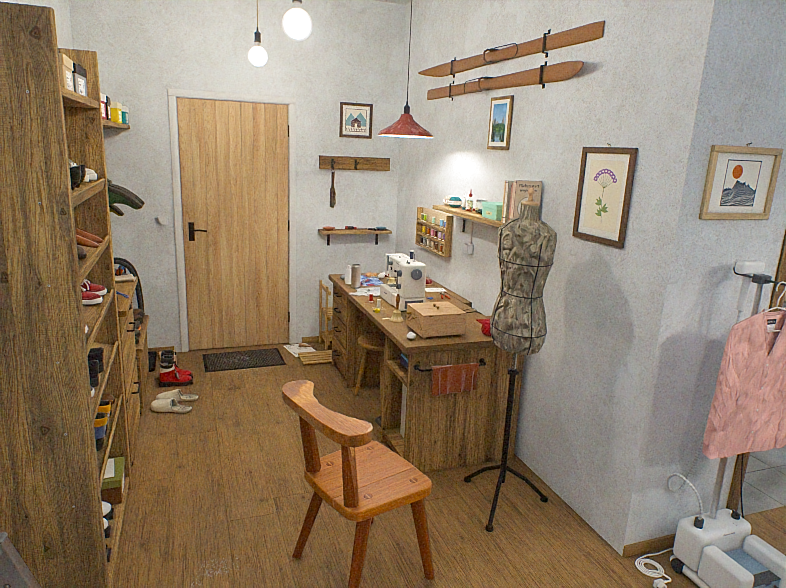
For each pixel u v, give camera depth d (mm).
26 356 1770
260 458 3215
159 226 4467
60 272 1744
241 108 4457
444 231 4031
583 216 2692
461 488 3016
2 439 1806
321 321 5060
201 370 4398
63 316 1777
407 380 2982
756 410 2237
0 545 1377
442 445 3144
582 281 2732
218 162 4498
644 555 2559
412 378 2973
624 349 2486
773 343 2213
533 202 2498
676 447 2503
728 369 2122
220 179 4535
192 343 4782
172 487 2913
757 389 2214
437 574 2398
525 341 2515
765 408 2257
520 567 2460
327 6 4482
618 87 2450
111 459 2782
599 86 2560
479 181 3643
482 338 3081
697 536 2366
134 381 3286
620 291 2493
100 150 2468
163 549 2472
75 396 1848
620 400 2524
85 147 2446
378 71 4740
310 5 4438
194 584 2286
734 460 2660
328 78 4619
